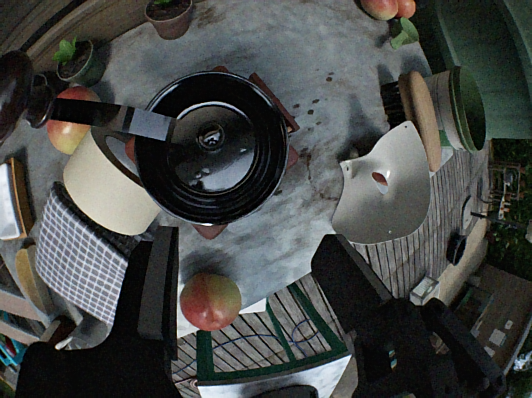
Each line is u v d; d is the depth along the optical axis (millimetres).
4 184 128
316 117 284
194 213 124
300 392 320
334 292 71
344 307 64
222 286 230
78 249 156
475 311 2228
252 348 1342
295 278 315
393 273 1662
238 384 290
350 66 288
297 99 272
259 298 303
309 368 338
